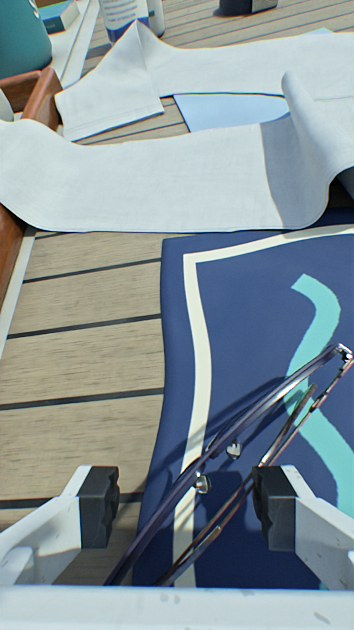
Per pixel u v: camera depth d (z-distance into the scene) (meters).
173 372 0.150
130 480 0.128
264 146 0.235
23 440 0.147
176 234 0.207
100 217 0.230
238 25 0.412
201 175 0.232
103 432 0.142
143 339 0.166
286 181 0.211
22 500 0.132
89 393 0.154
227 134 0.255
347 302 0.154
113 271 0.199
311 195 0.183
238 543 0.109
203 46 0.393
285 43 0.336
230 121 0.270
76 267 0.208
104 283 0.194
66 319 0.184
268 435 0.127
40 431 0.148
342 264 0.167
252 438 0.127
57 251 0.221
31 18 0.422
